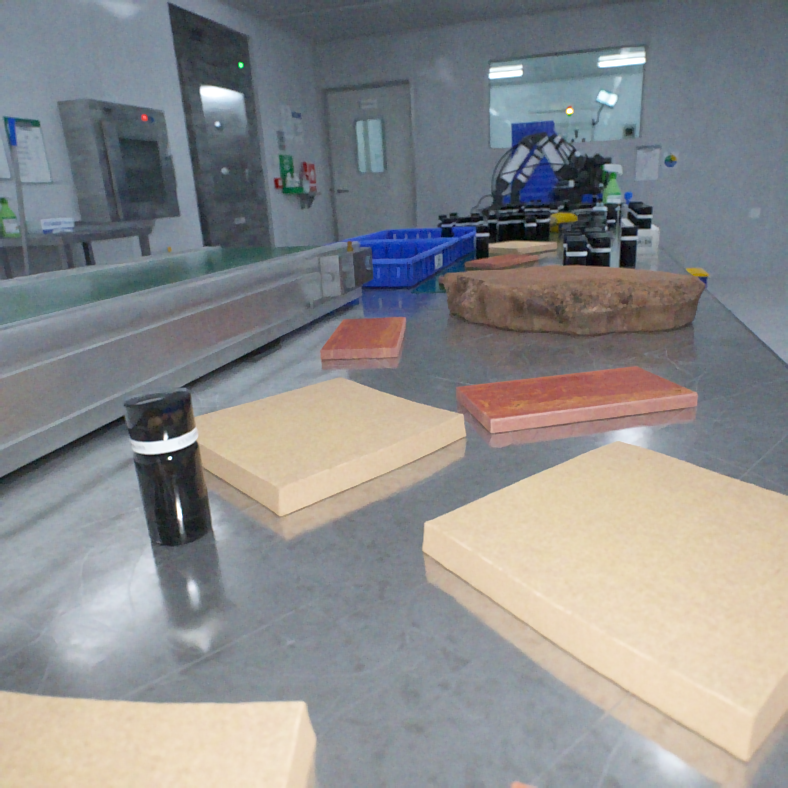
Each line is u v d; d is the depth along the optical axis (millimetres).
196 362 540
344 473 338
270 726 172
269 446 366
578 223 1298
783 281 5712
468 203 6634
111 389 452
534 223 1625
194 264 722
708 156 5886
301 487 321
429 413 406
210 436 387
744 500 278
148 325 488
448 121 6427
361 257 856
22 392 373
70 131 3496
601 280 695
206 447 371
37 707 183
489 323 718
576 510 277
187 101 4613
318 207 6863
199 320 542
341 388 468
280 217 6026
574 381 471
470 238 1522
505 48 6069
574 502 284
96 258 3787
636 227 1124
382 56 6404
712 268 6181
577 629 209
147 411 271
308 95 6502
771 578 223
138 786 157
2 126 3147
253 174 5510
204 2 4716
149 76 4169
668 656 190
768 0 5390
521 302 672
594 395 438
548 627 220
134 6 4006
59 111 3475
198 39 4737
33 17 3293
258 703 180
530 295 660
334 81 6616
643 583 224
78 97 3603
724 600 213
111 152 3545
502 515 276
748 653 189
